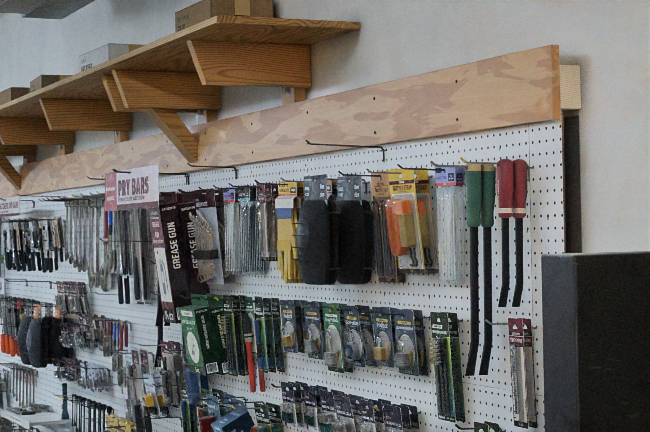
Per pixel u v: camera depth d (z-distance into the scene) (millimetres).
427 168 3402
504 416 3105
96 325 5828
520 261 2980
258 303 4374
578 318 1741
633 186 2766
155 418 4984
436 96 3318
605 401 1755
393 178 3397
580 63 2920
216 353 4487
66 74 6588
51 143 6417
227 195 4415
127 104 4651
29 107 5913
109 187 5073
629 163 2776
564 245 2893
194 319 4471
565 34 2967
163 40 4048
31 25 7191
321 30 3841
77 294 6020
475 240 3082
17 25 7470
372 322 3666
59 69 6701
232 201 4377
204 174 4807
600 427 1751
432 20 3474
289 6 4258
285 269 3985
